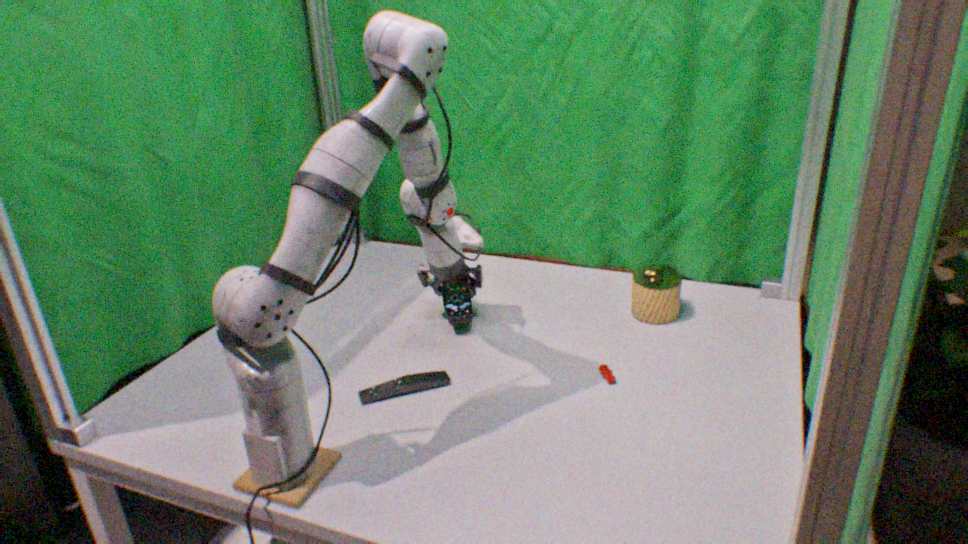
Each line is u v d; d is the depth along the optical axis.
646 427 1.119
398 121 0.948
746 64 1.382
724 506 0.953
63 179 1.163
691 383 1.226
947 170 0.509
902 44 0.470
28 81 1.086
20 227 1.084
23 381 1.128
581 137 1.588
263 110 1.608
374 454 1.088
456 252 1.259
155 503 2.001
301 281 0.903
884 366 0.626
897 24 0.467
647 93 1.487
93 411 1.229
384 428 1.147
